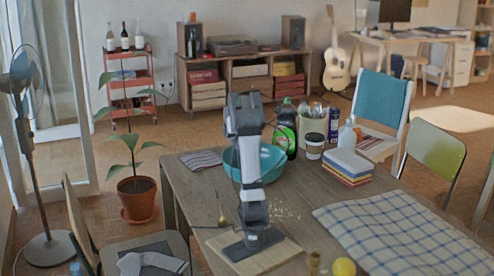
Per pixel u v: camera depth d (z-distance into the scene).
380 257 1.193
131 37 4.094
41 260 2.231
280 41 4.734
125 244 1.743
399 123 2.722
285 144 1.784
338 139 1.816
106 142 3.770
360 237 1.283
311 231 1.352
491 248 1.239
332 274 1.163
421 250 1.235
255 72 4.356
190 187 1.601
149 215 2.684
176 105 4.541
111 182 3.114
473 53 5.635
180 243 1.762
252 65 4.336
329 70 4.755
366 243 1.257
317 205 1.493
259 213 1.214
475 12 5.321
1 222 2.265
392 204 1.479
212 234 1.335
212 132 3.997
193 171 1.706
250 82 4.320
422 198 1.527
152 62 3.916
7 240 2.303
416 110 4.625
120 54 3.741
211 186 1.610
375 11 5.063
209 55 4.078
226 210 1.462
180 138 3.865
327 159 1.716
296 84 4.573
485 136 3.969
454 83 5.393
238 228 1.349
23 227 2.546
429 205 1.482
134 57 4.182
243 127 1.188
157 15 4.110
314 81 5.108
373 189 1.592
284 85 4.521
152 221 2.671
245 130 1.190
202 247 1.276
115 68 4.149
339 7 4.852
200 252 2.400
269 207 1.482
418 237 1.297
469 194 2.966
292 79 4.530
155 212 2.755
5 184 2.539
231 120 1.235
